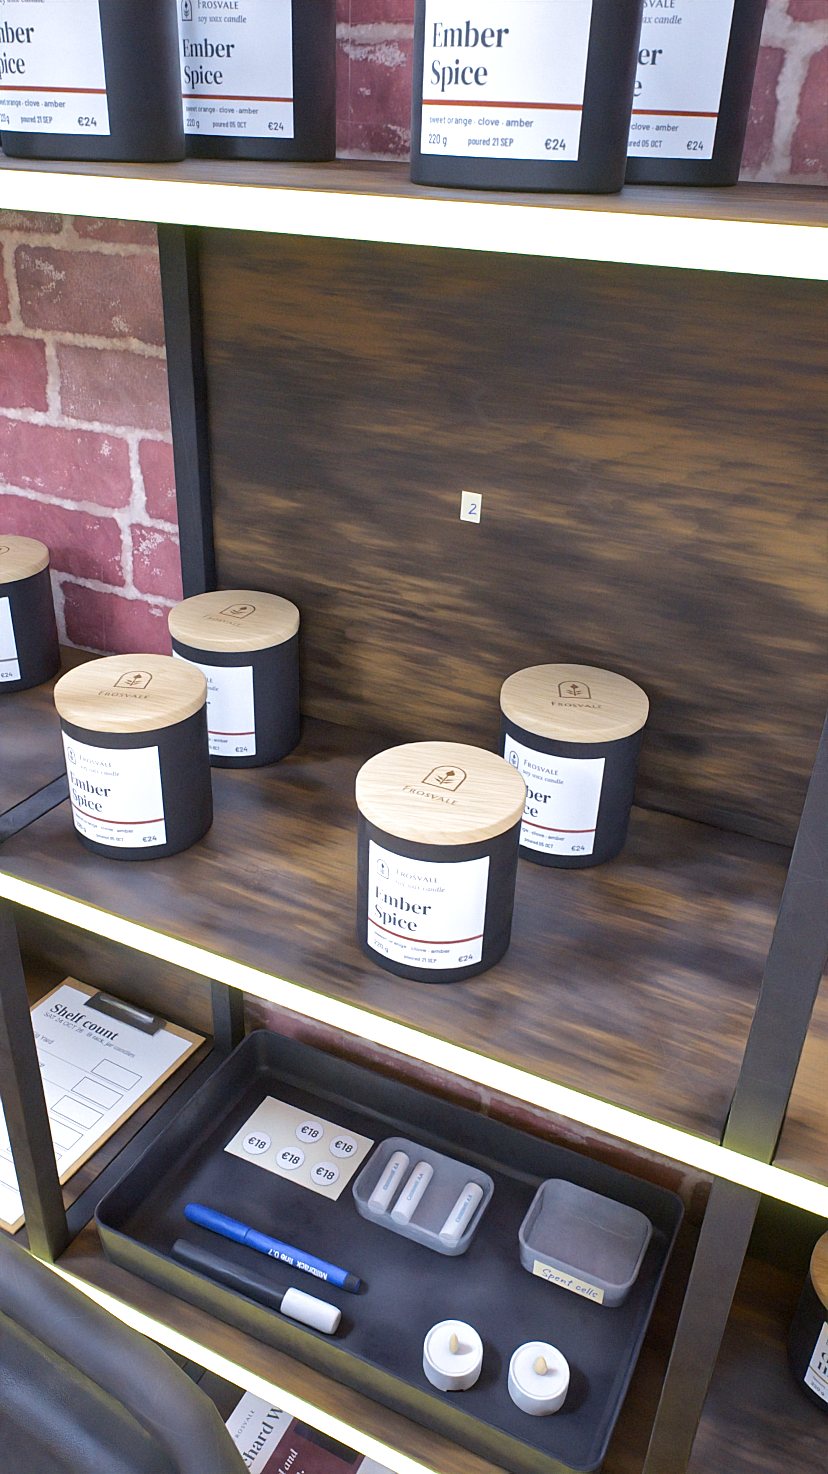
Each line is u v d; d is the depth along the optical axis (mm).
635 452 600
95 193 401
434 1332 735
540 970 558
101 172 408
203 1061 964
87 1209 831
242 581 758
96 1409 371
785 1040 431
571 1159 838
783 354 547
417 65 392
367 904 546
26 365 791
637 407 590
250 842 646
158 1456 358
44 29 451
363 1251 804
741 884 627
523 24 361
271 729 712
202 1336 748
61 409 794
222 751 710
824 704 613
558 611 661
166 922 581
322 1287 778
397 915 531
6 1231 813
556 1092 491
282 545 730
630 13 374
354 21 593
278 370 676
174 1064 956
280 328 664
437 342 624
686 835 668
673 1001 541
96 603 860
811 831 389
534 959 565
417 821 507
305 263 639
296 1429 1033
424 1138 893
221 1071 899
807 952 410
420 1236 816
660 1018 531
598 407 599
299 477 702
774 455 569
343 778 712
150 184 390
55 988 1032
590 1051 510
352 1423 702
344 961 559
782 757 637
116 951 1001
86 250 728
